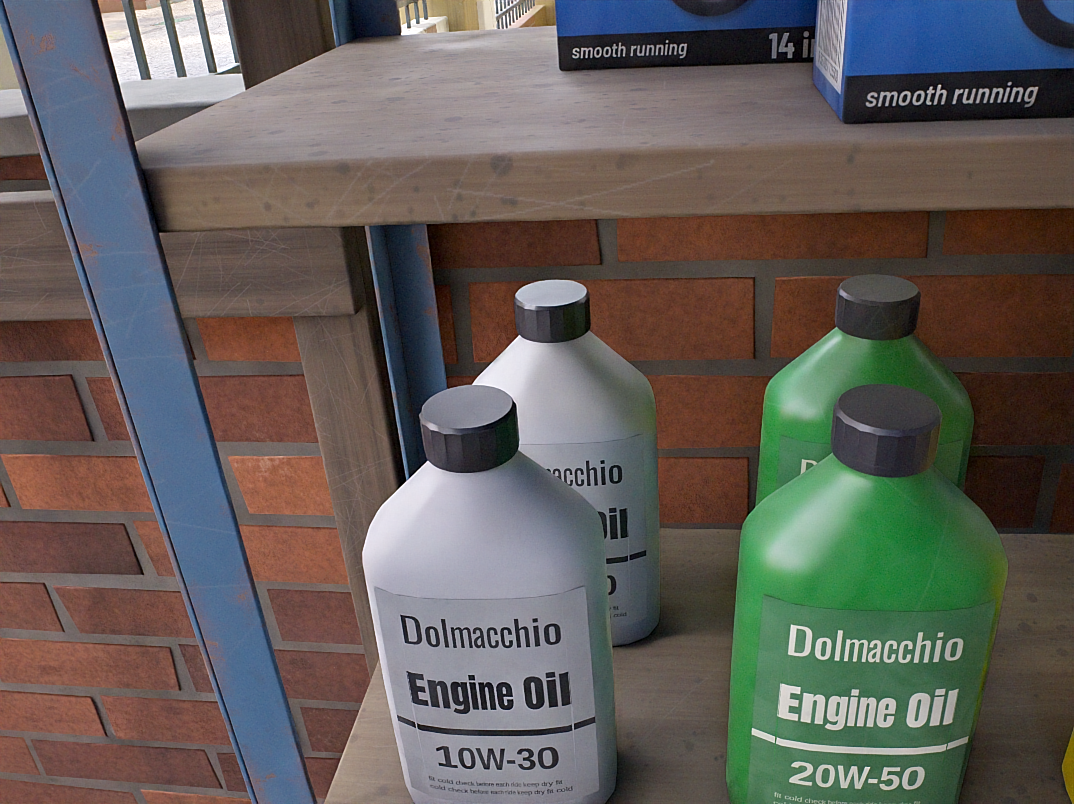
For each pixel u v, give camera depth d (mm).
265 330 748
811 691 388
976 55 244
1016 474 726
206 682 963
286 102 351
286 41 572
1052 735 480
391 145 273
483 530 378
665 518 787
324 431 711
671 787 470
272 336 750
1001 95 248
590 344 488
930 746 396
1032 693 506
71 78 255
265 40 573
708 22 349
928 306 668
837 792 414
